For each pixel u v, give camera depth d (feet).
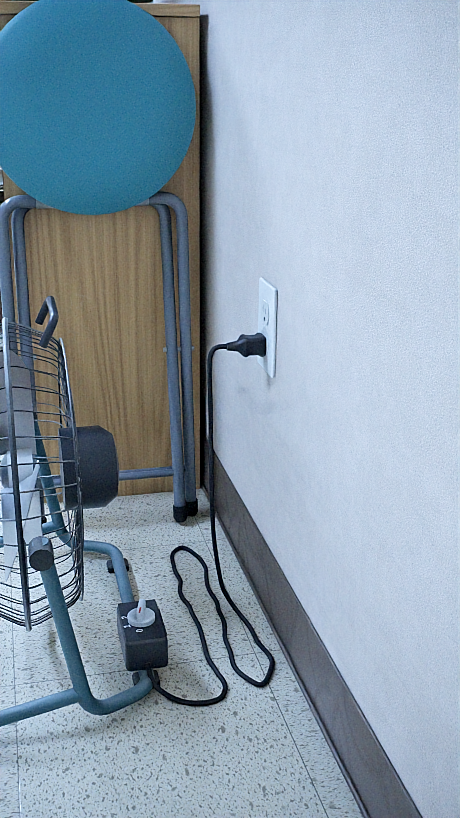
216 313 4.741
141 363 4.987
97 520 4.961
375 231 2.608
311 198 3.133
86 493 3.616
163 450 5.200
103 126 4.315
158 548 4.680
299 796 3.083
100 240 4.702
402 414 2.521
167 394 5.086
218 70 4.303
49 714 3.467
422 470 2.420
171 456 5.219
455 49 2.067
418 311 2.371
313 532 3.395
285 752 3.285
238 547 4.586
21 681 3.652
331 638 3.277
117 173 4.380
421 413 2.400
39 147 4.269
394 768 2.760
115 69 4.269
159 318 4.922
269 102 3.531
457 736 2.323
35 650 3.849
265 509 4.059
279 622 3.916
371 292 2.673
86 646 3.881
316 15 2.941
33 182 4.309
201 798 3.072
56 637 3.940
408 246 2.400
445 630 2.351
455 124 2.097
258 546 4.180
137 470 4.880
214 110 4.444
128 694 3.456
